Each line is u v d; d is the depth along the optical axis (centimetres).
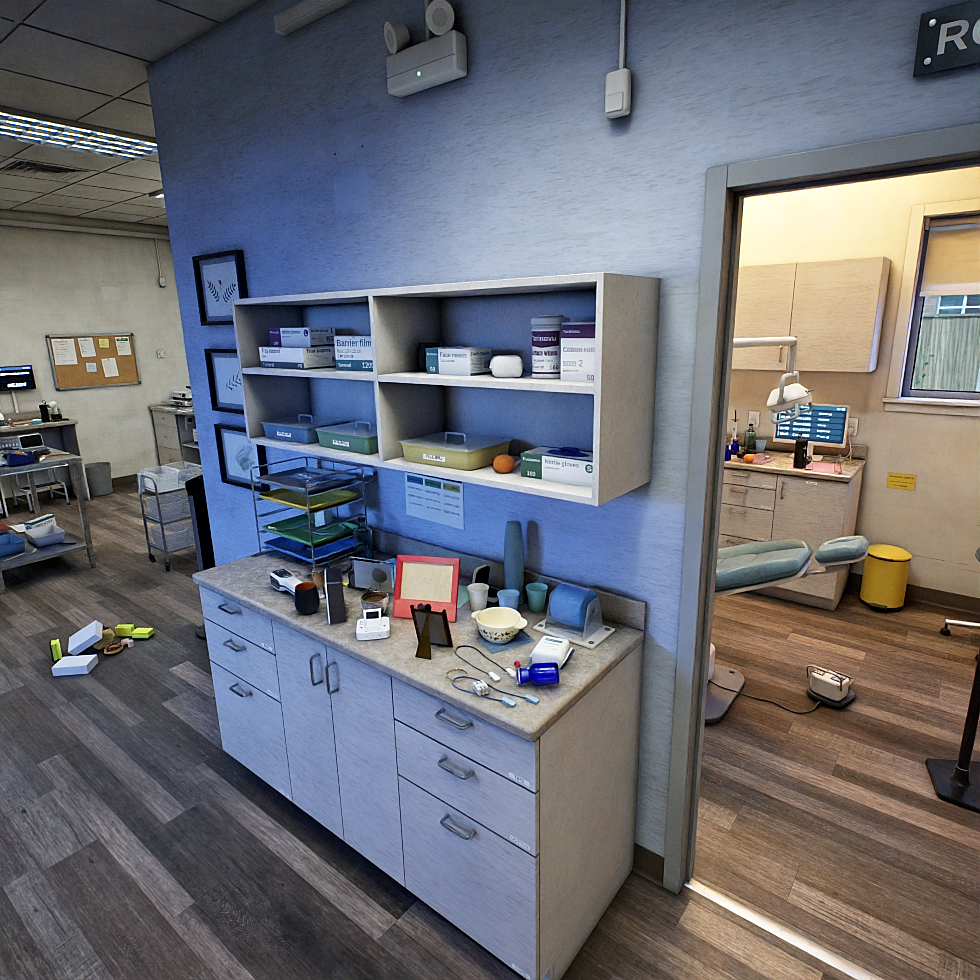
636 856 211.8
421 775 178.3
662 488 178.2
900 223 373.0
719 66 146.8
